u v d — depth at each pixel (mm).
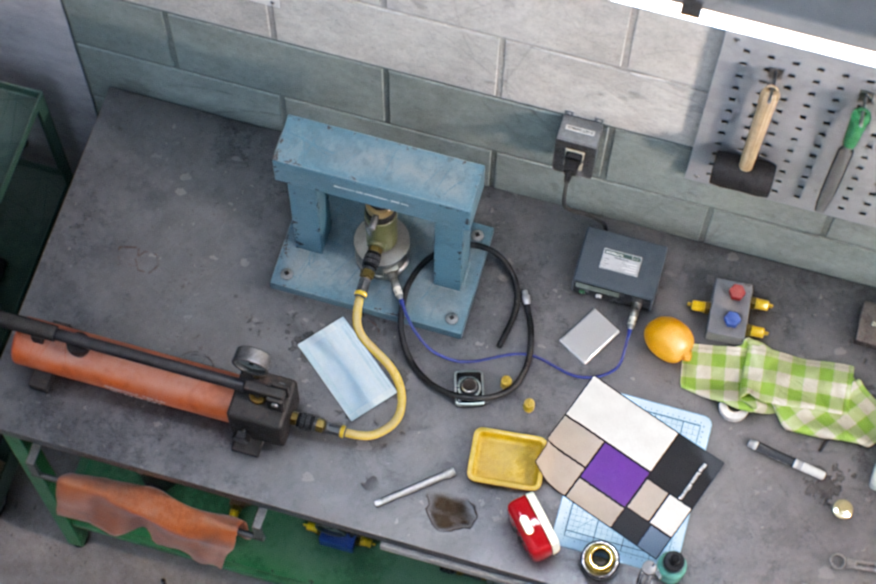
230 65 3532
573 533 3418
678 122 3263
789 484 3460
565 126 3335
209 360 3537
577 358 3546
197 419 3494
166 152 3696
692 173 3374
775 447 3486
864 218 3346
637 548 3409
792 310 3586
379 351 3435
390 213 3385
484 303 3585
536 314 3578
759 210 3465
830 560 3399
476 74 3308
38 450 3501
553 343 3557
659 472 3462
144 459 3465
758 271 3615
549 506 3440
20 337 3440
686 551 3412
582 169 3400
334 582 4058
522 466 3463
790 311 3586
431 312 3550
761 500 3448
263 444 3478
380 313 3552
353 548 4072
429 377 3529
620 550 3408
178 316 3569
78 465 4155
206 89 3647
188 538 3536
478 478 3435
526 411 3504
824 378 3523
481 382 3508
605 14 3024
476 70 3296
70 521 4100
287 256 3590
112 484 3544
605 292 3550
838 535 3425
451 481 3455
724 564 3403
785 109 3095
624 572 3396
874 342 3543
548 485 3455
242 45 3450
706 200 3487
